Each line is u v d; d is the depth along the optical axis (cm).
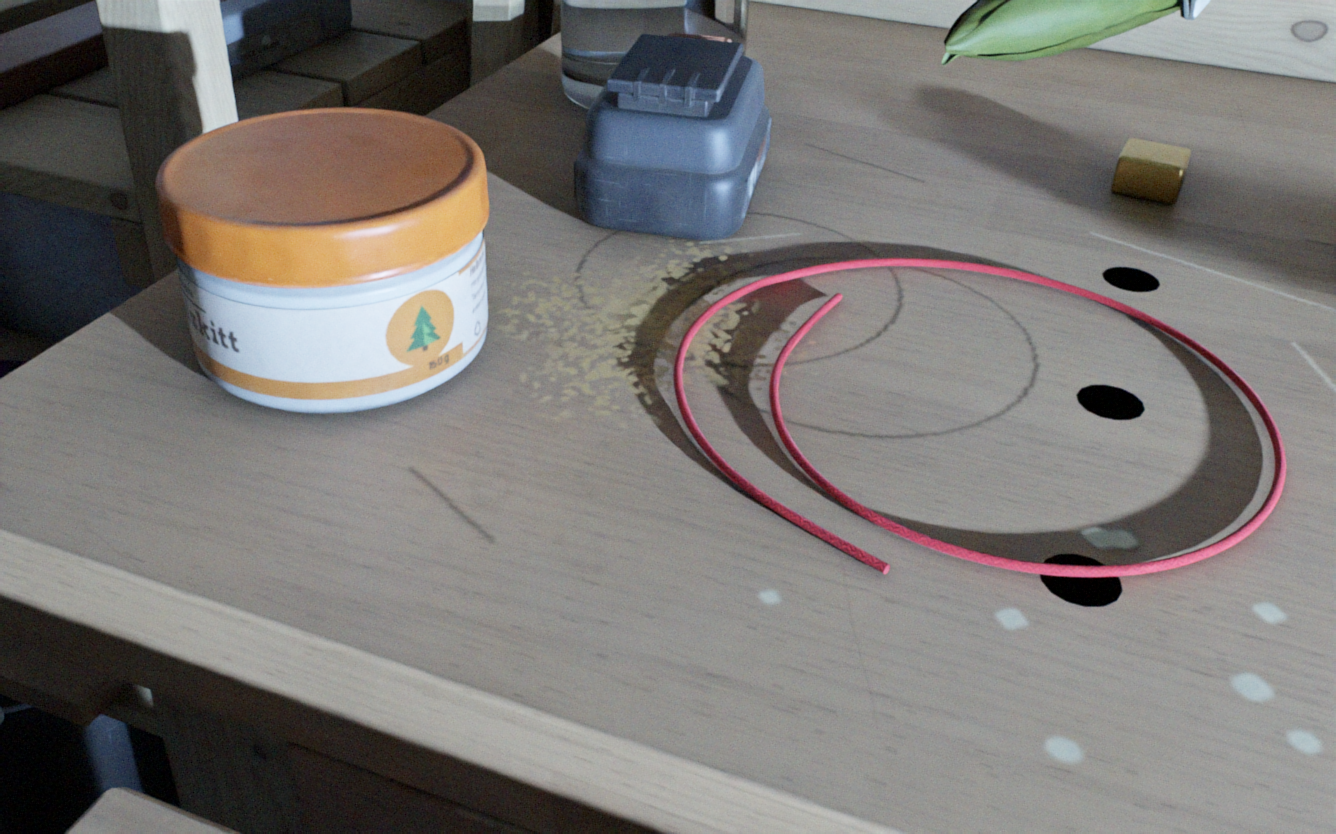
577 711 25.9
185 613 28.8
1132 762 25.2
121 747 101.9
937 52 64.0
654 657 27.3
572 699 26.2
